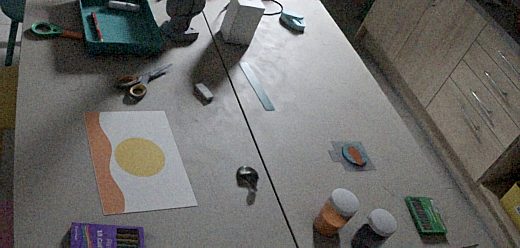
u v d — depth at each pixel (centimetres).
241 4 144.1
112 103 116.3
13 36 180.2
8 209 115.5
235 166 116.4
